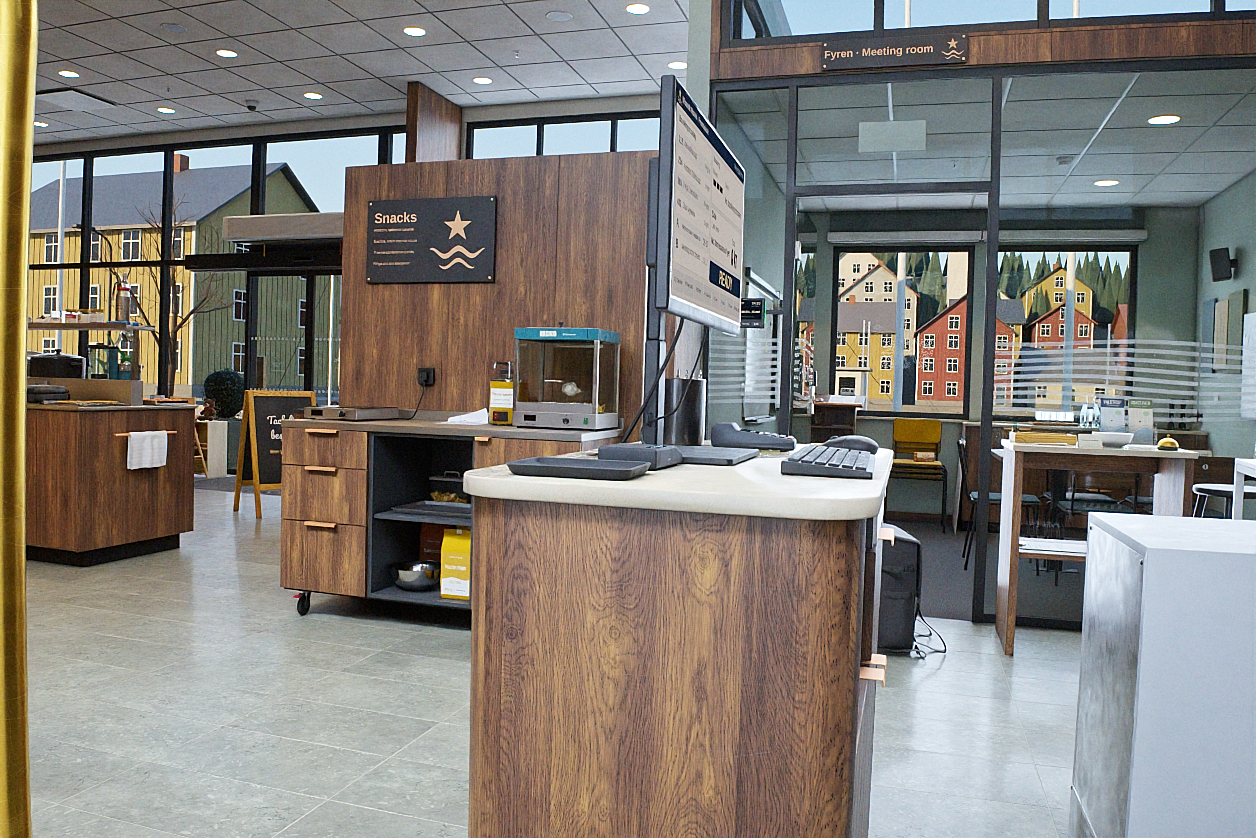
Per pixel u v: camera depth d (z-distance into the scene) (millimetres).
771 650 1055
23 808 692
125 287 5243
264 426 7097
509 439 3788
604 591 1113
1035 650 3914
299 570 4101
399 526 4230
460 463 4453
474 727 1185
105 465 5040
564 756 1132
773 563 1052
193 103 9023
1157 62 4122
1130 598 1569
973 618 4391
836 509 1027
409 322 4605
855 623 1067
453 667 3479
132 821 2149
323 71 8032
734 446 1809
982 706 3187
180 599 4351
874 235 7875
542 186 4385
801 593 1044
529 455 3764
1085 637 1909
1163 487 3924
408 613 4268
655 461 1293
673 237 1296
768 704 1057
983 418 4364
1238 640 1441
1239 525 1770
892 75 4471
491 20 6819
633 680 1104
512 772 1153
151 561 5203
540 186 4388
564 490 1109
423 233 4552
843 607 1051
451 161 4523
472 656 1194
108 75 8162
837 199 7523
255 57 7686
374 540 4032
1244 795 1440
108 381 5285
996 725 3000
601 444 3950
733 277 1734
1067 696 3304
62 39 7251
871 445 1702
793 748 1049
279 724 2826
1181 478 3665
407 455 4277
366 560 4011
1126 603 1594
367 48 7449
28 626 3760
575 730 1127
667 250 1284
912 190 4441
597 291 4313
